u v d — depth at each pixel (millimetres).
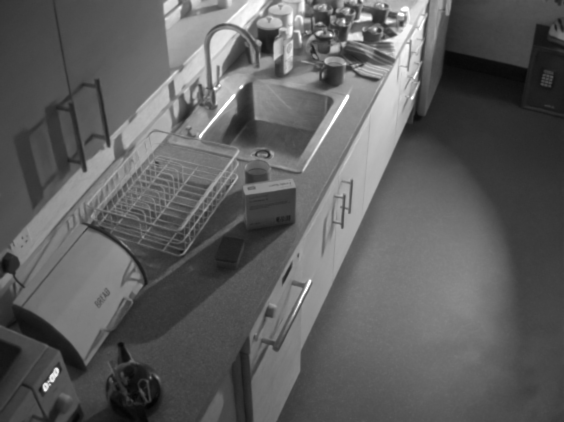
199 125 2557
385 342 2951
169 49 2572
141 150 2364
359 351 2918
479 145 4020
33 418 1398
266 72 2847
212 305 1909
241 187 2289
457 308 3086
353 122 2568
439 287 3185
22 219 1324
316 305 2807
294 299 2345
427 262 3307
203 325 1856
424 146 4011
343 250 3061
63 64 1328
